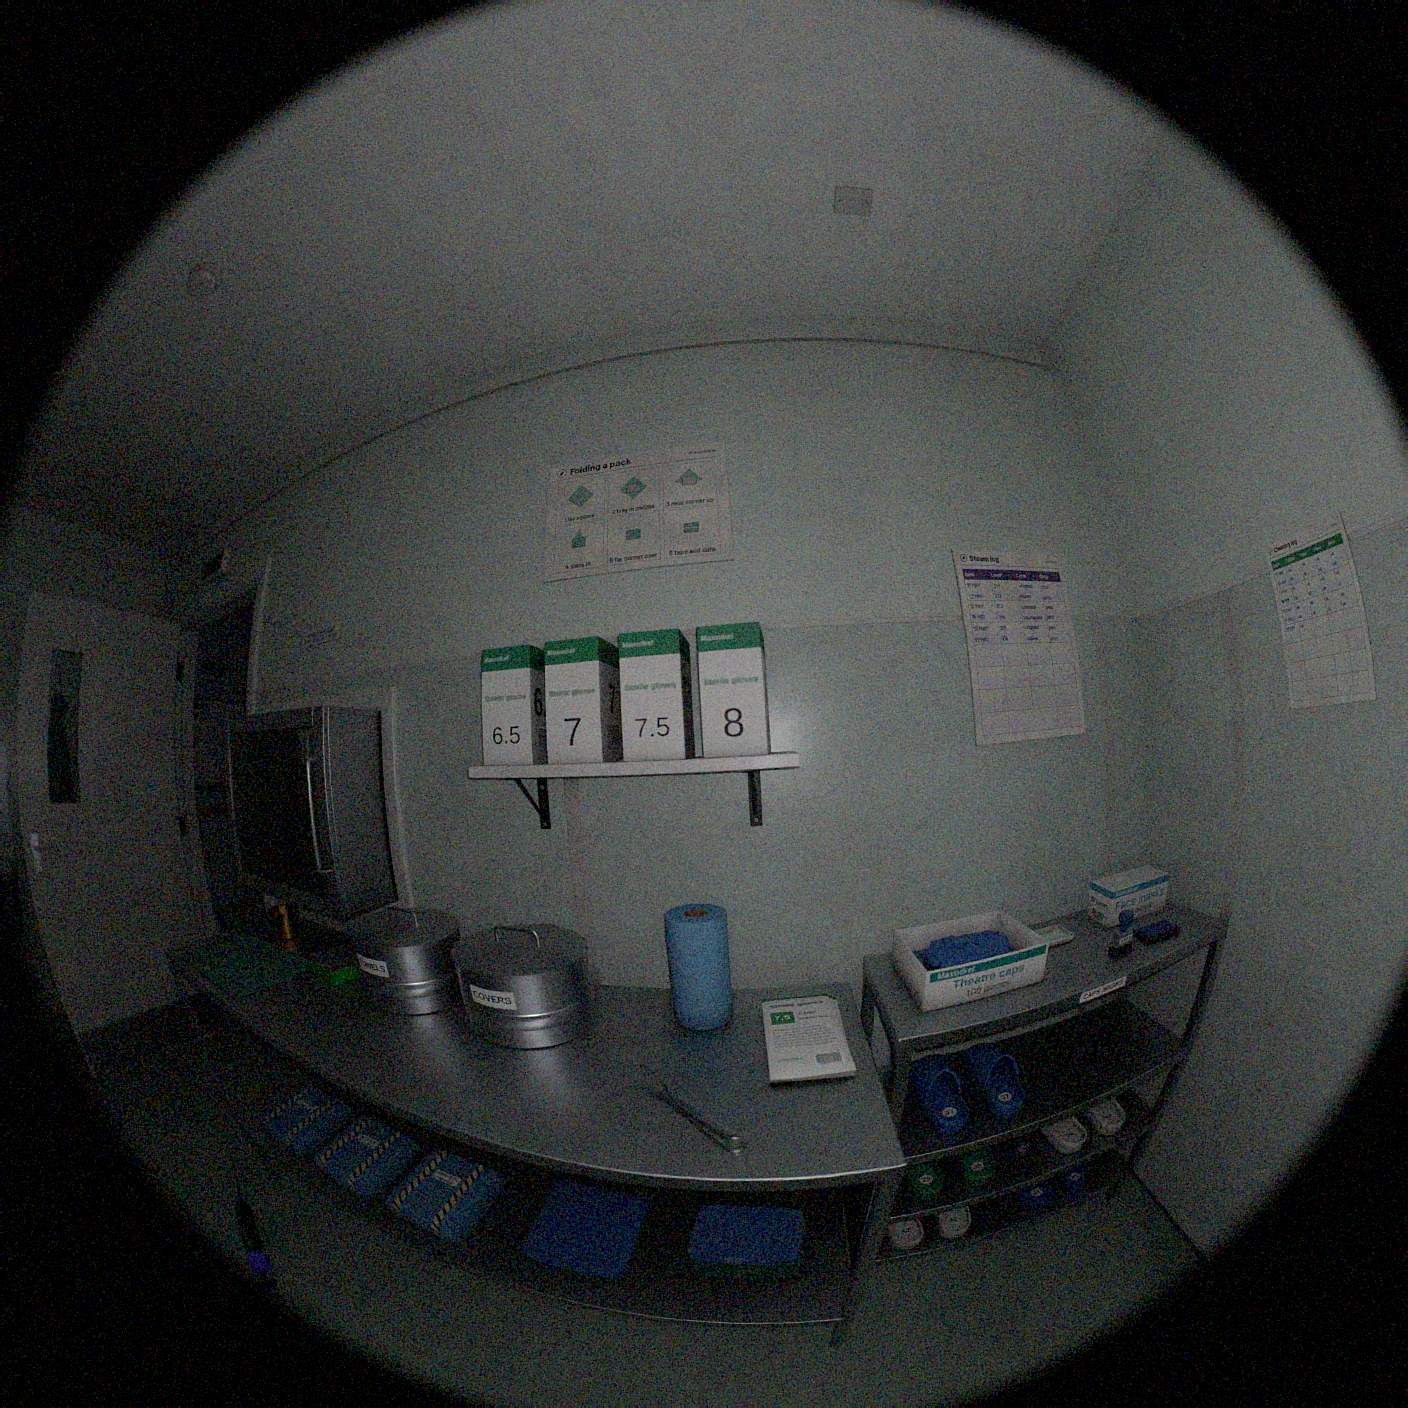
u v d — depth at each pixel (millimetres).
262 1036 451
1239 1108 256
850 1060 595
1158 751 834
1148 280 421
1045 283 706
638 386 1049
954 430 965
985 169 413
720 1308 372
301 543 1149
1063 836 881
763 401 1014
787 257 810
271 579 1159
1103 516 912
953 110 281
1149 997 705
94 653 698
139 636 960
